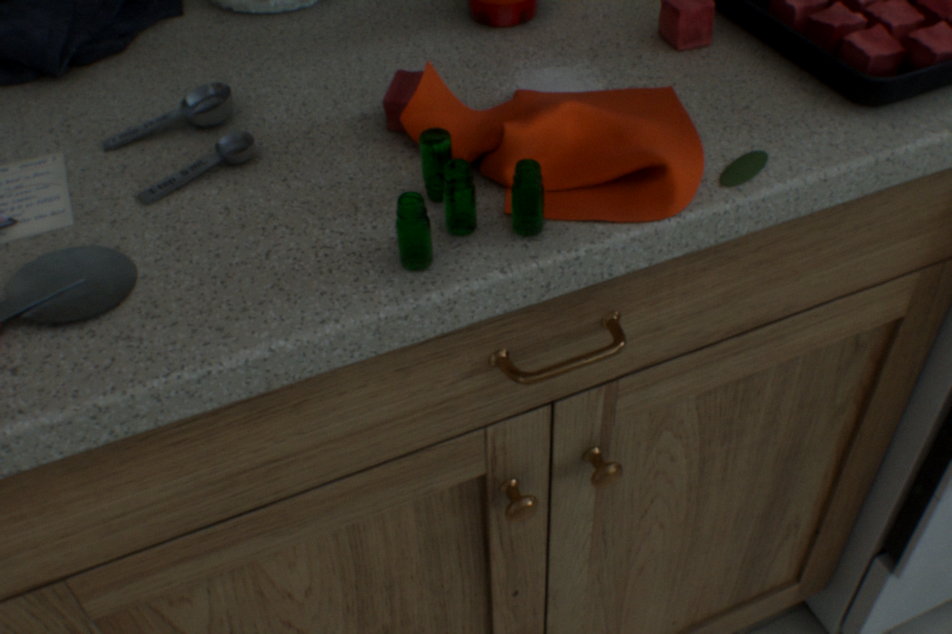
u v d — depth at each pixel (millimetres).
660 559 1046
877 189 696
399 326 581
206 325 565
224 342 554
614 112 710
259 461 659
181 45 831
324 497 716
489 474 787
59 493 601
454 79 771
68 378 536
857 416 1020
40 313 567
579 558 948
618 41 810
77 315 567
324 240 621
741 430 934
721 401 882
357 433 683
